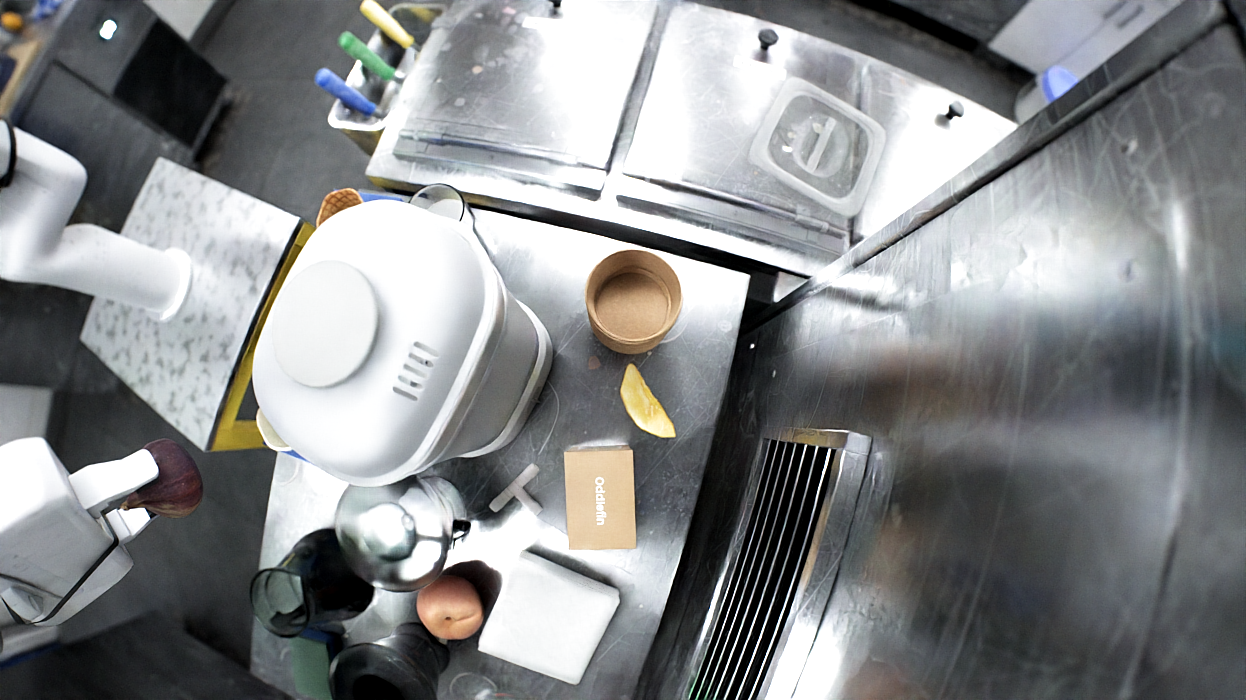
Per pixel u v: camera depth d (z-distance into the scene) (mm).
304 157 1590
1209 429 67
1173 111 81
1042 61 1392
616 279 482
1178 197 82
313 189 1568
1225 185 65
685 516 535
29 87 718
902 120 570
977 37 1467
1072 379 120
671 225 583
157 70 1162
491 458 549
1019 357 151
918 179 556
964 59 1613
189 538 1393
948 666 135
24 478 108
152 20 1045
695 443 547
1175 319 81
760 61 584
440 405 262
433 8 655
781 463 356
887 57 1608
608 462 473
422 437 259
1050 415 128
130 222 608
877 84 579
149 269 509
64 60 802
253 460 1433
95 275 420
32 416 1293
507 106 579
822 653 228
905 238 274
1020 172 164
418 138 575
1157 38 83
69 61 820
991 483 150
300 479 548
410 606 524
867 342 298
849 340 327
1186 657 54
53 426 1405
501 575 529
